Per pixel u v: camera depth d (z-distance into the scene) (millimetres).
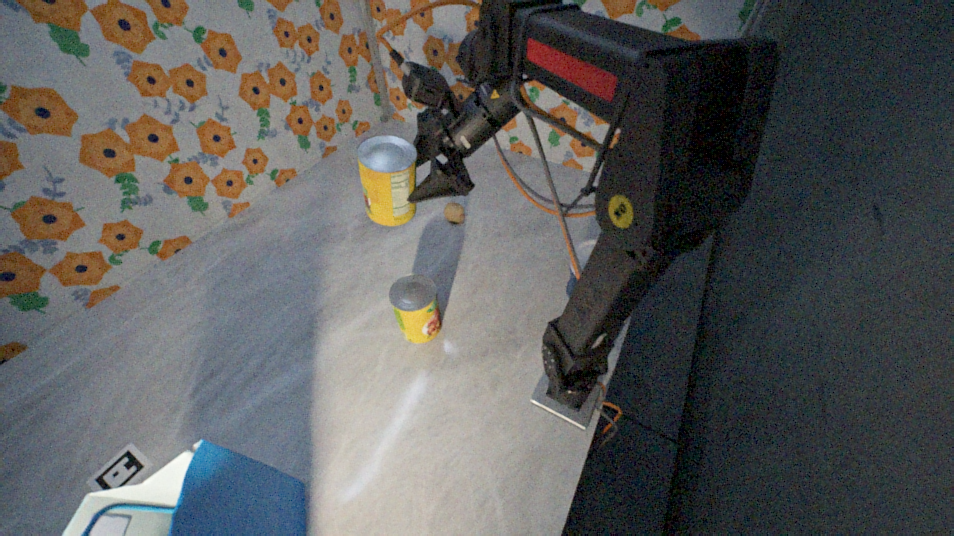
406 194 464
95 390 549
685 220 220
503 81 394
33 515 441
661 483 1191
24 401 539
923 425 492
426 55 936
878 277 685
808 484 641
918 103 784
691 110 187
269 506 367
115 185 622
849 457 583
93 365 578
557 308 640
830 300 795
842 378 667
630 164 214
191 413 523
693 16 621
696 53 184
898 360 570
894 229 697
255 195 857
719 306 1460
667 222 219
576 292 358
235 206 824
